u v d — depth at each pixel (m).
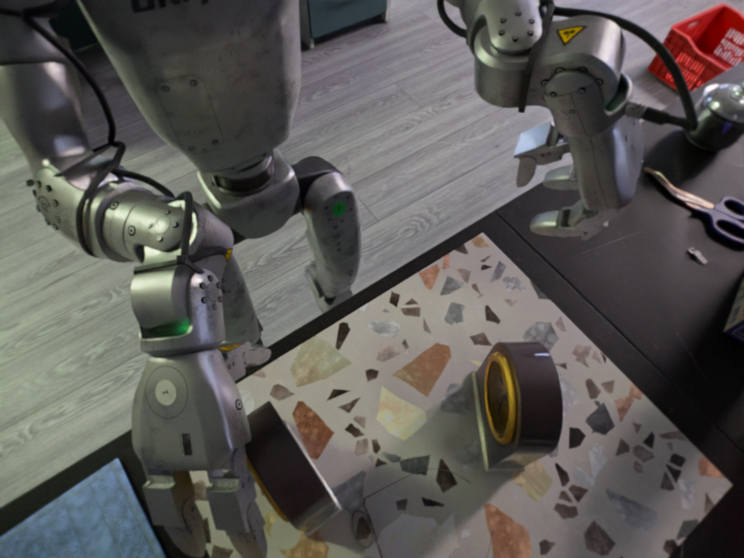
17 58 0.352
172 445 0.320
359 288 1.461
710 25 2.088
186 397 0.317
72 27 1.962
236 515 0.324
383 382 0.548
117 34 0.396
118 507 0.469
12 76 0.355
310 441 0.511
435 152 1.777
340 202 0.762
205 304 0.329
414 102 1.923
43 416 1.231
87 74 0.372
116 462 0.491
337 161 1.739
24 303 1.402
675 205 0.704
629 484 0.496
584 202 0.389
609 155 0.345
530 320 0.595
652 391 0.552
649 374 0.563
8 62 0.353
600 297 0.617
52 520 0.460
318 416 0.525
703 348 0.582
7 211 1.580
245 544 0.339
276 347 0.569
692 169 0.745
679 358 0.575
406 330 0.583
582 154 0.356
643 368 0.567
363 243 1.550
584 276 0.633
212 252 0.335
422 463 0.502
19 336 1.346
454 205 1.644
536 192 0.709
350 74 2.007
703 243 0.668
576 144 0.354
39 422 1.222
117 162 0.394
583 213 0.409
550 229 0.449
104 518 0.463
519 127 1.863
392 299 0.605
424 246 1.550
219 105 0.495
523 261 0.643
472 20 0.342
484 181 1.707
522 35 0.308
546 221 0.452
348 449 0.508
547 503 0.484
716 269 0.645
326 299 1.089
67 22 1.937
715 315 0.607
